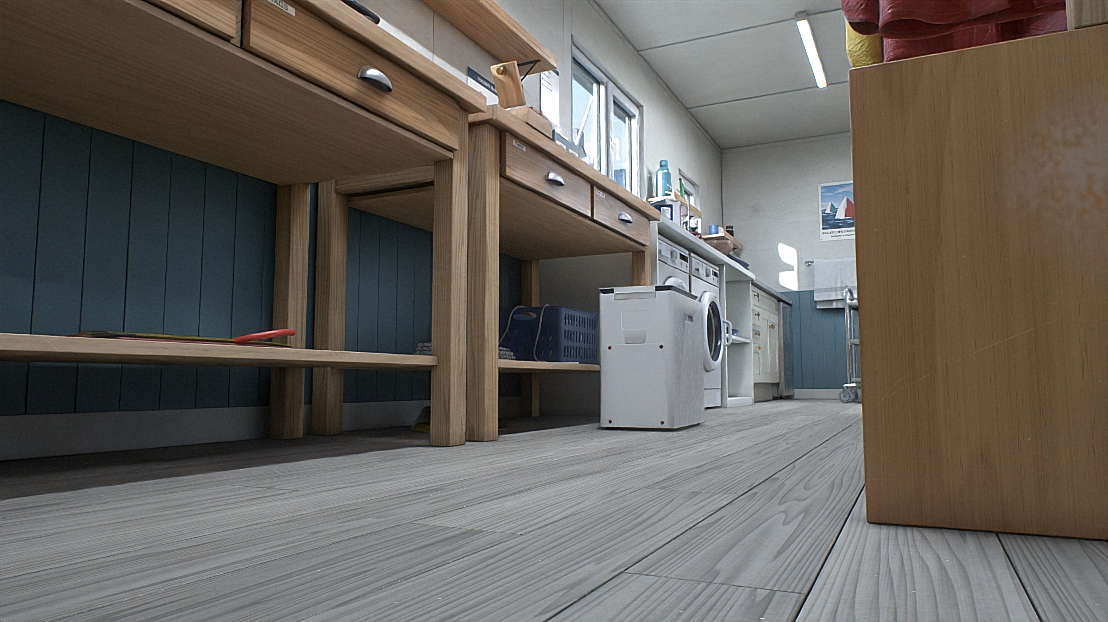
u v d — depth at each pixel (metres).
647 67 5.308
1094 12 0.757
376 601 0.524
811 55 5.048
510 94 2.151
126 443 1.709
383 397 2.539
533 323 2.776
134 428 1.728
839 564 0.629
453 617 0.488
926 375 0.797
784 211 6.969
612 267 3.409
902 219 0.821
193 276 1.889
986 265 0.781
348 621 0.480
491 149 2.018
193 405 1.873
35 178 1.556
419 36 2.824
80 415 1.618
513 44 3.202
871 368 0.822
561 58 3.990
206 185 1.935
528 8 3.661
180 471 1.299
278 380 2.045
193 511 0.893
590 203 2.581
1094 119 0.750
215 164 1.890
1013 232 0.773
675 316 2.372
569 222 2.582
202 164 1.927
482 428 1.929
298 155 1.816
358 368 2.222
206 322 1.918
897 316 0.815
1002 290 0.772
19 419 1.508
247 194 2.054
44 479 1.191
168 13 1.145
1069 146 0.757
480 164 2.001
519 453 1.617
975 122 0.797
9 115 1.516
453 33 3.039
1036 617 0.487
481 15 2.949
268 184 2.123
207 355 1.228
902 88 0.832
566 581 0.576
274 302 2.077
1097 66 0.752
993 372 0.770
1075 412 0.736
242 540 0.729
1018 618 0.485
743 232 7.123
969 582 0.572
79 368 1.622
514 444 1.854
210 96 1.442
